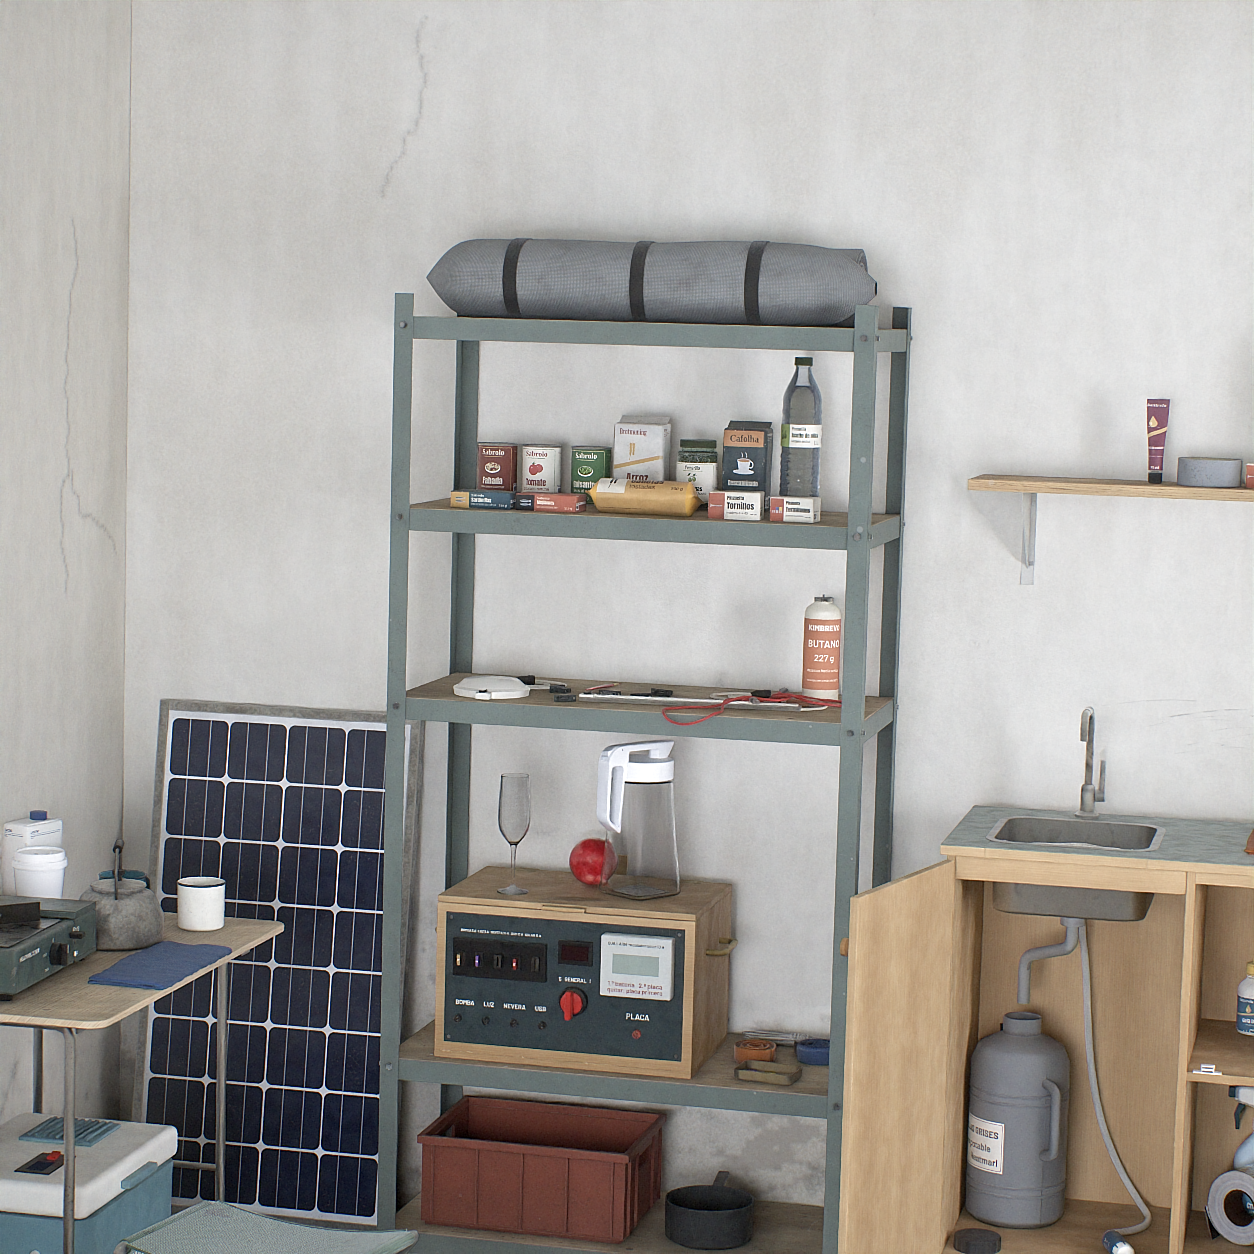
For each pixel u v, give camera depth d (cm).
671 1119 577.4
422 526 534.6
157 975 476.8
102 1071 596.1
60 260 558.0
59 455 562.0
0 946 460.1
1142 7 537.1
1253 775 544.9
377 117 573.1
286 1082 581.6
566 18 562.5
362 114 573.8
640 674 570.8
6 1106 553.9
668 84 559.0
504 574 575.4
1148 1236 528.5
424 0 568.8
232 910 586.0
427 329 531.1
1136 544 546.1
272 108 578.0
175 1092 586.9
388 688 538.7
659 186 561.2
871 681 560.2
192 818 589.0
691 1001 534.7
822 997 568.0
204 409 587.0
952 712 557.0
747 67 555.2
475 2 566.4
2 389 537.2
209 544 589.3
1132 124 539.4
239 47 578.5
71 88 558.8
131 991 469.4
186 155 583.1
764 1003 570.8
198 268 584.6
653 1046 536.9
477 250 533.9
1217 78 535.1
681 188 560.2
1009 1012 537.2
